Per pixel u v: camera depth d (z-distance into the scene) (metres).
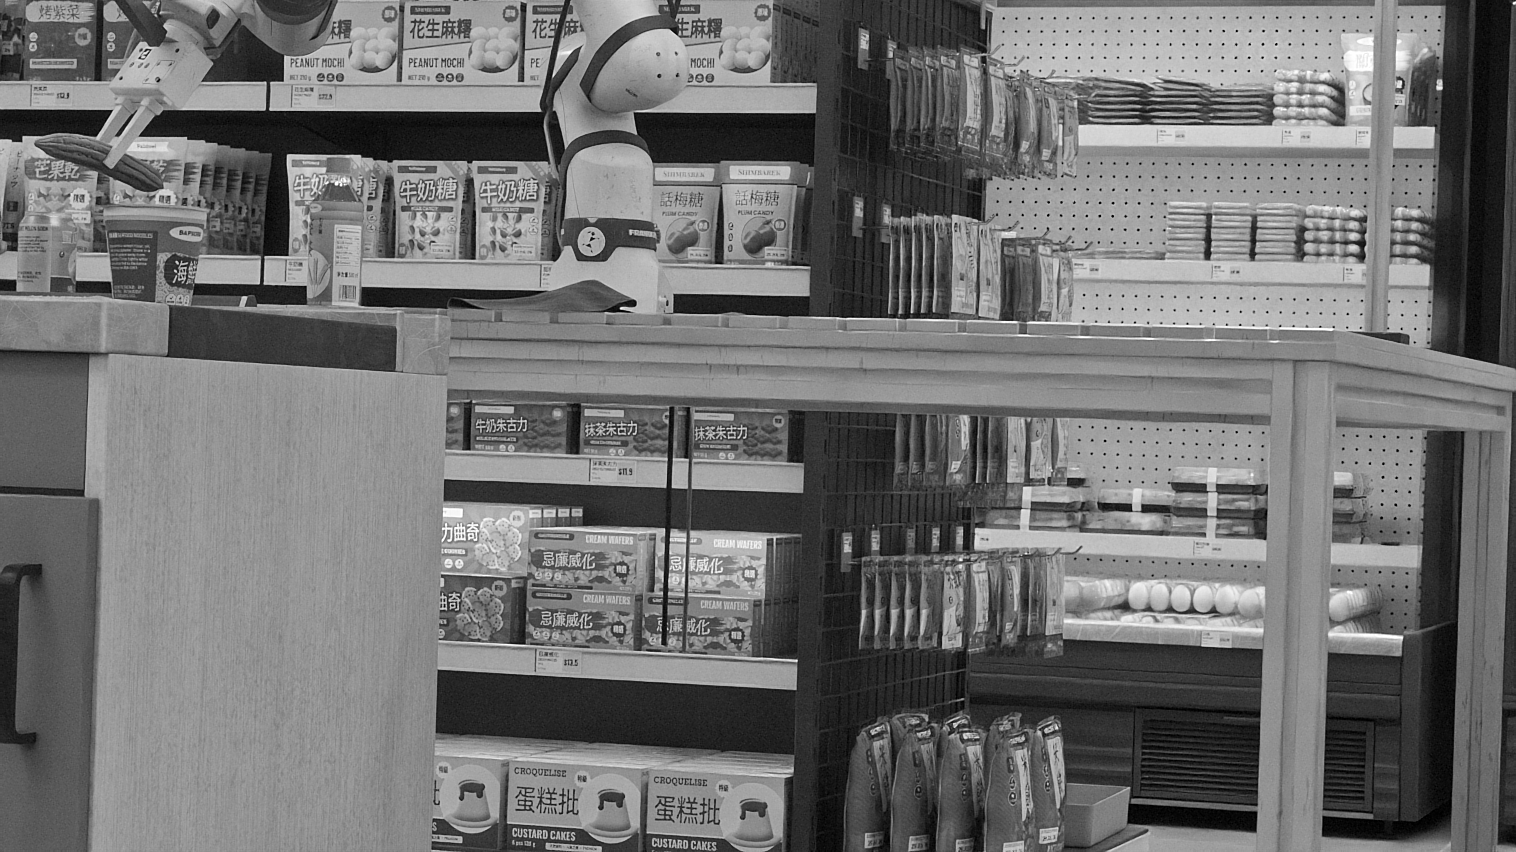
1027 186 8.280
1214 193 8.146
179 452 2.877
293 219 5.632
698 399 4.715
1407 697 7.309
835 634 5.426
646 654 5.407
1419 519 7.995
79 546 2.748
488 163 5.641
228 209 5.884
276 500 3.048
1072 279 5.969
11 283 6.186
